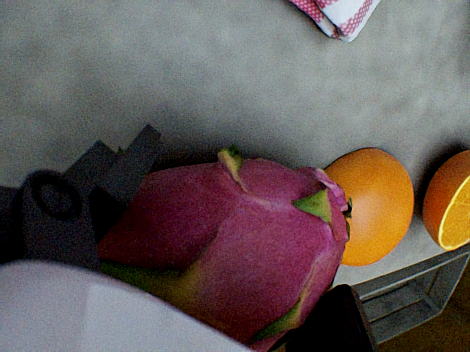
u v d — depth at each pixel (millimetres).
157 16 117
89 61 117
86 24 110
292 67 144
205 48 129
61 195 55
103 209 60
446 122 193
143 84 128
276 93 147
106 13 111
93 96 123
